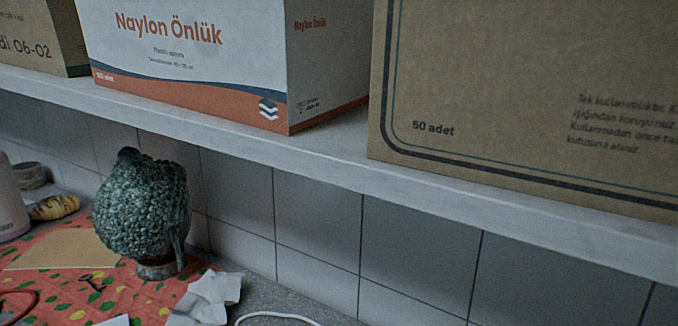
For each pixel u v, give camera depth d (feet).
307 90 1.067
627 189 0.711
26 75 1.536
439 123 0.821
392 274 2.401
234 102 1.111
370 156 0.921
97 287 2.797
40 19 1.473
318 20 1.041
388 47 0.817
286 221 2.715
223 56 1.076
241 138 1.059
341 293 2.670
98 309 2.656
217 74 1.110
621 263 0.696
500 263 2.031
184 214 2.842
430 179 0.839
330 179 0.954
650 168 0.686
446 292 2.249
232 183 2.865
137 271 2.920
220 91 1.126
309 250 2.693
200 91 1.170
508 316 2.106
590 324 1.908
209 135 1.118
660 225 0.705
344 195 2.391
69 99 1.415
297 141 1.016
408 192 0.857
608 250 0.699
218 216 3.068
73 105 1.415
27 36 1.547
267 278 2.948
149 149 3.227
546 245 0.748
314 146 0.988
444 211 0.829
